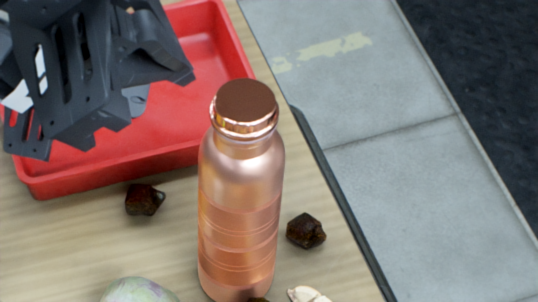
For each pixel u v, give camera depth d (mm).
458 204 2335
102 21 567
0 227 1212
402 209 2329
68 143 582
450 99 2476
